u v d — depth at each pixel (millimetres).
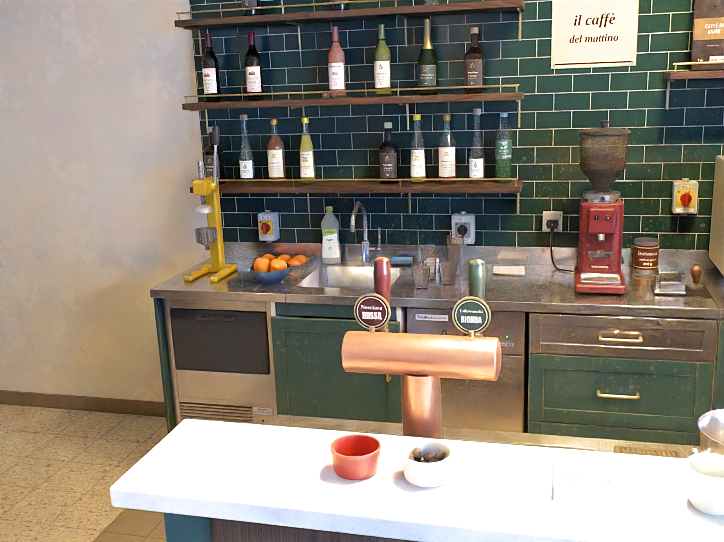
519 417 3048
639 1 3092
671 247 3291
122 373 4158
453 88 3163
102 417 4174
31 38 3808
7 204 4078
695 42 2950
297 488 1233
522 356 2986
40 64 3831
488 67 3297
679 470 1245
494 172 3398
